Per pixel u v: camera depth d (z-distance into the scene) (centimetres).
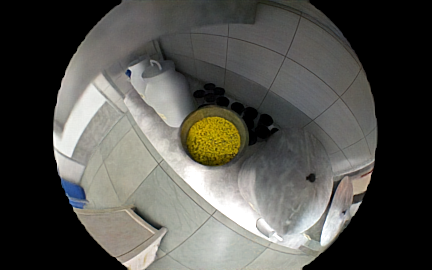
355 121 16.3
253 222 35.5
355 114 15.3
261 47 31.6
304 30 14.2
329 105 26.2
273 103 50.2
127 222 31.0
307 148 24.1
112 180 57.9
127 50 7.5
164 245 38.9
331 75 18.2
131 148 72.5
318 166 21.2
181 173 46.9
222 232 46.8
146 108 66.7
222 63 52.2
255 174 22.0
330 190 16.9
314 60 20.3
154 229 39.3
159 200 55.7
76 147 41.6
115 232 17.2
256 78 46.1
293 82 33.8
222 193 42.8
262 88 48.2
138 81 45.3
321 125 35.0
